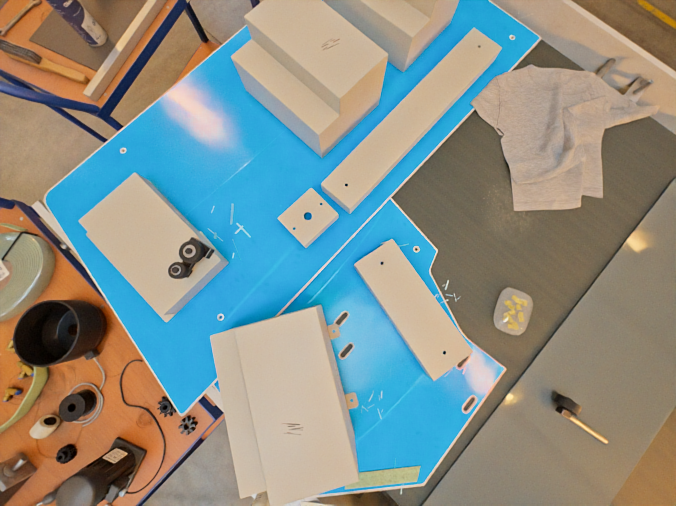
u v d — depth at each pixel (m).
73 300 0.628
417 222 0.667
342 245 0.645
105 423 0.633
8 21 0.820
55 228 0.659
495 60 0.735
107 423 0.633
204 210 0.658
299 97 0.600
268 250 0.642
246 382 0.453
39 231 0.710
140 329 0.610
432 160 0.695
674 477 0.574
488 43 0.697
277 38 0.567
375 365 0.604
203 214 0.657
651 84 0.781
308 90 0.603
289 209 0.629
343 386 0.597
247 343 0.463
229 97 0.711
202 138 0.691
